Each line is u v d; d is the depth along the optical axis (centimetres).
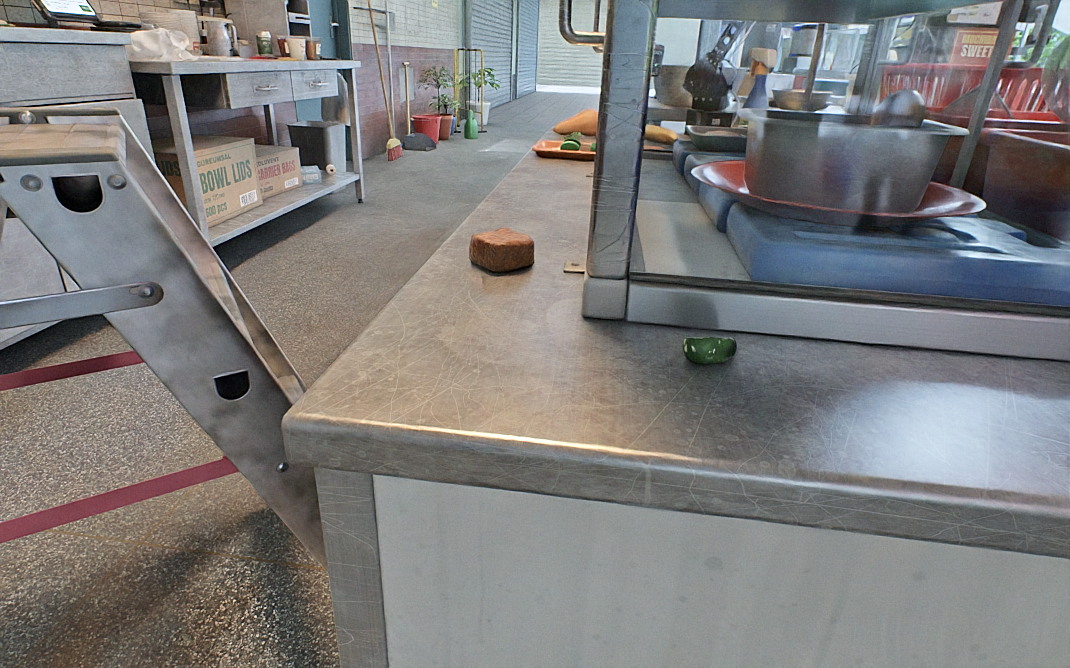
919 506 27.7
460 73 769.7
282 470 70.2
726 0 91.8
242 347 62.7
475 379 35.1
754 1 91.3
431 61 643.2
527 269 53.5
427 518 33.7
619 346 39.9
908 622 32.0
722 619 33.8
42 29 151.9
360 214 323.9
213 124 297.8
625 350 39.4
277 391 66.6
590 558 33.3
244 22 292.7
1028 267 42.0
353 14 443.9
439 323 42.1
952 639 32.1
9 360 164.9
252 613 94.6
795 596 32.4
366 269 243.6
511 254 52.1
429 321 42.4
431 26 632.6
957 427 32.3
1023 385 37.0
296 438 31.1
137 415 143.1
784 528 30.7
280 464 70.0
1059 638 31.1
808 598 32.3
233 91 216.9
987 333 40.1
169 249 55.7
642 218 64.1
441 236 291.2
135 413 143.8
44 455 128.2
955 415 33.5
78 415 142.2
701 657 35.2
